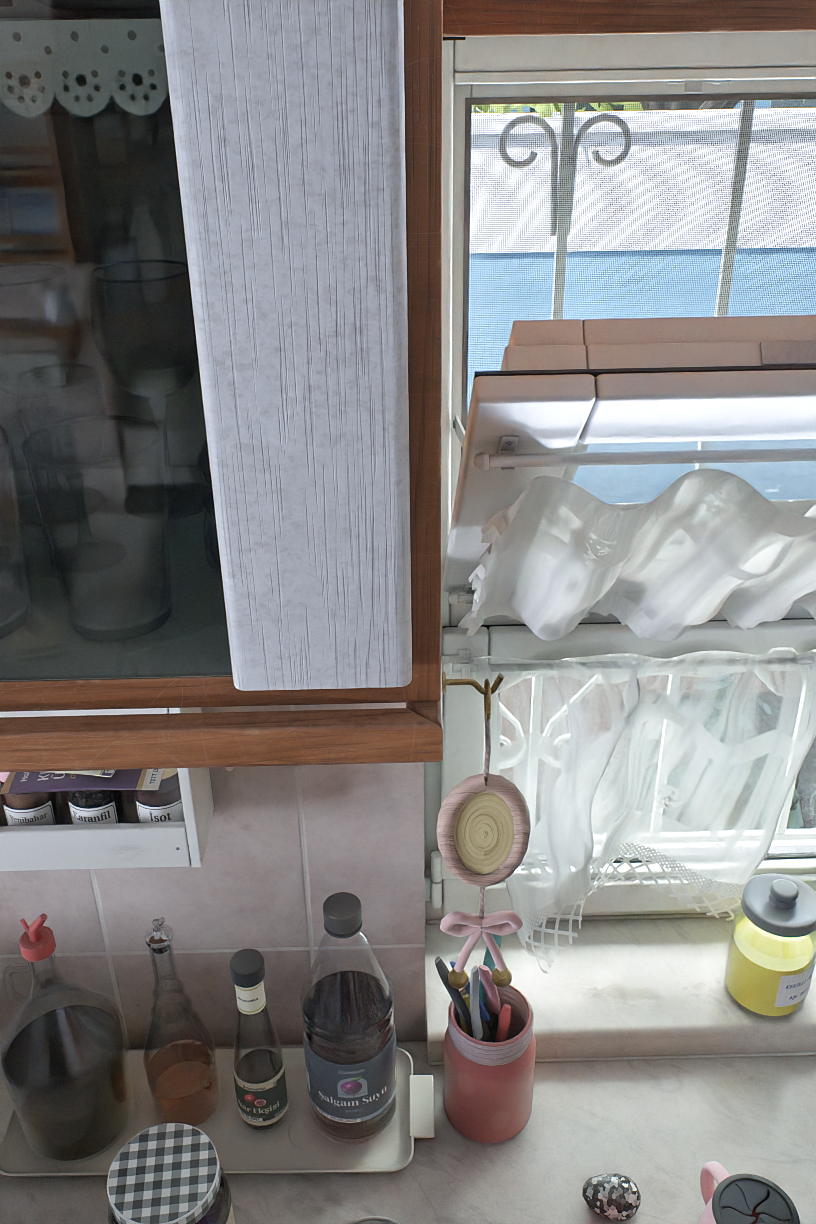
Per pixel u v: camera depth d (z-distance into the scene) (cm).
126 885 102.4
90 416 78.3
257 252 42.7
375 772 96.5
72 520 71.7
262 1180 99.6
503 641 101.9
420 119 42.3
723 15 46.9
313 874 102.2
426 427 48.4
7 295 74.0
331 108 40.2
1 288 73.7
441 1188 98.7
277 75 39.6
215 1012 111.0
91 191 70.8
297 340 44.4
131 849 90.1
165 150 69.7
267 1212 96.9
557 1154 101.4
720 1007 111.1
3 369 76.5
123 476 78.3
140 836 89.4
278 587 50.0
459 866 59.9
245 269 43.0
